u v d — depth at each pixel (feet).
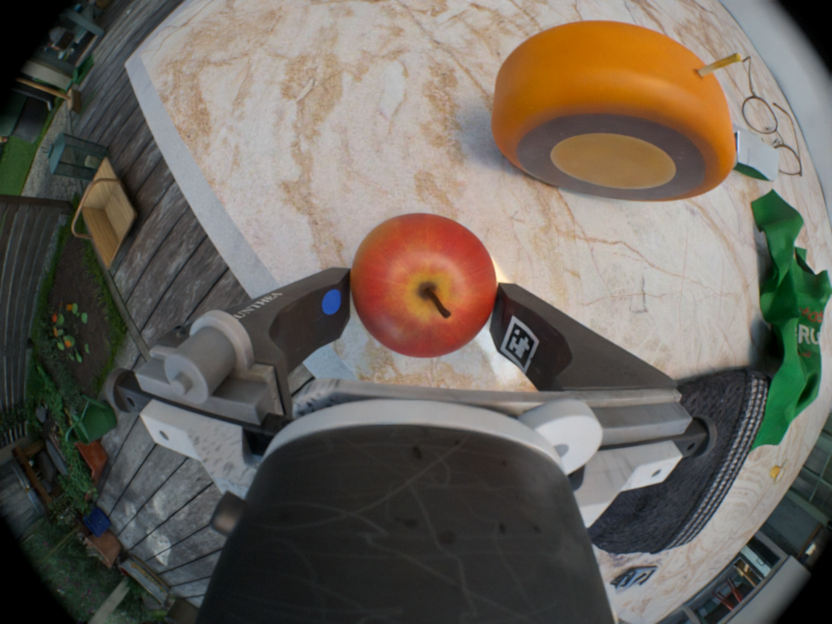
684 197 0.376
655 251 0.581
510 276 0.584
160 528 3.605
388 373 0.604
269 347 0.232
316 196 0.556
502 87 0.327
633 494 0.562
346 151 0.545
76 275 2.909
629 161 0.342
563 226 0.572
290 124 0.532
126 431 3.281
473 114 0.539
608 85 0.214
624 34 0.185
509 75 0.307
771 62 0.407
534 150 0.408
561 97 0.258
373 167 0.551
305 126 0.534
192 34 0.467
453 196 0.562
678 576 0.807
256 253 0.567
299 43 0.500
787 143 0.519
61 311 2.975
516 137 0.379
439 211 0.565
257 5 0.468
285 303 0.312
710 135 0.198
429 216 0.403
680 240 0.578
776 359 0.641
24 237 1.771
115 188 2.688
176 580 3.918
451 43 0.512
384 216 0.564
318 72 0.516
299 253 0.570
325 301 0.375
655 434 0.193
